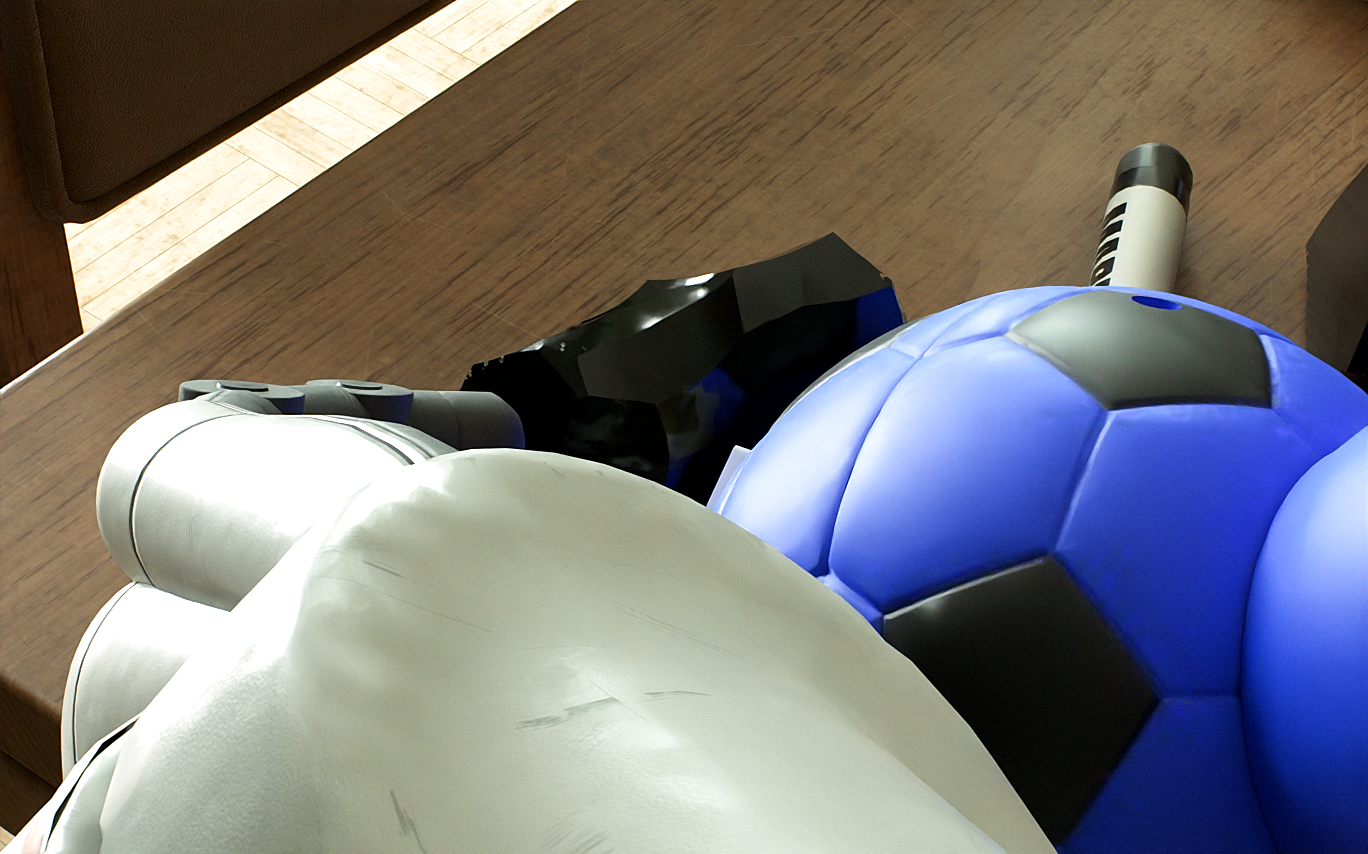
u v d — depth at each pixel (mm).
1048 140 882
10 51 887
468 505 282
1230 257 854
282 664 257
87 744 476
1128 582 570
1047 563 573
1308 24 928
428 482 281
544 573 282
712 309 676
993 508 578
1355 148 890
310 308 814
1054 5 925
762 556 306
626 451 679
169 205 1996
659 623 286
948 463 586
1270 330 629
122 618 476
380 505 274
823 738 277
